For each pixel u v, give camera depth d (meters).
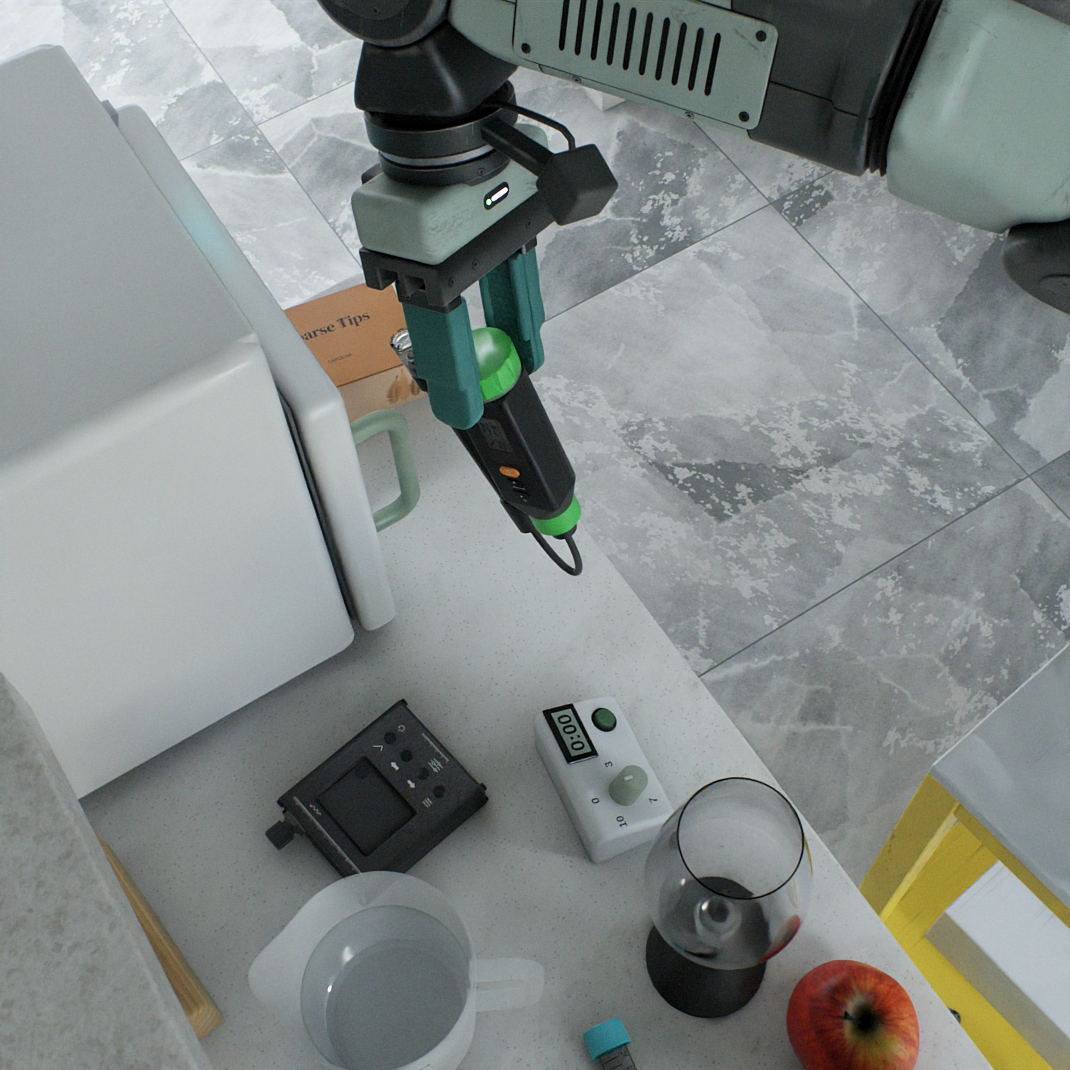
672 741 0.920
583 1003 0.845
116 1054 0.394
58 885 0.416
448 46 0.622
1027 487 2.042
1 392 0.659
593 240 2.274
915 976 0.847
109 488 0.679
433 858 0.888
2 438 0.647
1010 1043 1.477
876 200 2.299
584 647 0.953
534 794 0.906
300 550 0.814
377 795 0.883
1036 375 2.132
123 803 0.910
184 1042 0.396
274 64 2.476
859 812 1.823
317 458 0.758
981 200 0.557
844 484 2.052
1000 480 2.048
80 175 0.720
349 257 2.270
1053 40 0.537
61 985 0.403
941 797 1.105
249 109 2.427
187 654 0.833
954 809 1.103
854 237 2.264
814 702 1.896
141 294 0.684
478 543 0.992
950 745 1.863
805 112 0.561
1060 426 2.089
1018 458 2.065
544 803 0.903
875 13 0.537
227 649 0.854
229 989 0.854
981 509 2.027
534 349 0.763
